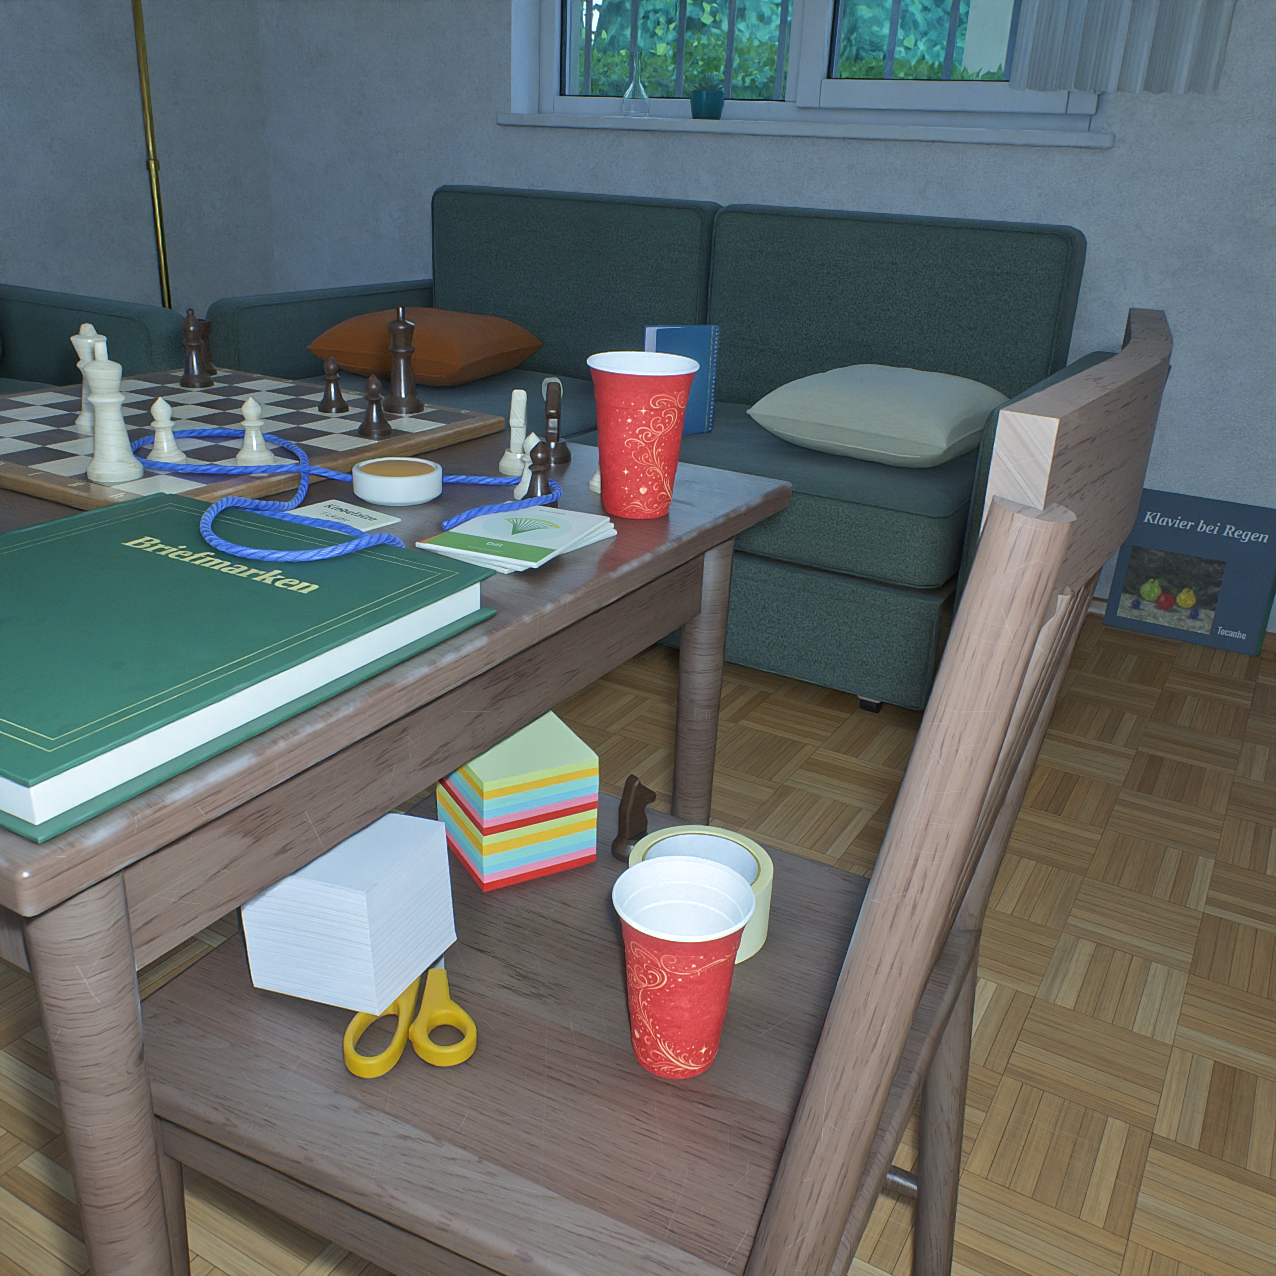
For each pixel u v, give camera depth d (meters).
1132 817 1.902
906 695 2.103
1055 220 2.566
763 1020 0.733
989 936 1.589
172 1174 0.720
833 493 2.068
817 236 2.585
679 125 2.891
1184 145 2.405
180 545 0.678
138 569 0.638
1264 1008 1.476
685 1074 0.682
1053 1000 1.471
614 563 0.768
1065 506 0.391
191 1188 1.151
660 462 0.846
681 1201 0.603
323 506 0.850
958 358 2.511
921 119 2.757
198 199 3.420
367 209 3.473
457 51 3.166
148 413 1.050
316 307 2.849
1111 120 2.456
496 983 0.754
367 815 0.659
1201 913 1.661
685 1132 0.646
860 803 1.903
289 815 0.603
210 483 0.849
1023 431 0.362
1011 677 0.380
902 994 0.433
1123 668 2.478
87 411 0.975
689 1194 0.607
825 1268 0.500
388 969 0.705
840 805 1.895
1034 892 1.690
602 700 2.217
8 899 0.430
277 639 0.558
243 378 1.220
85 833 0.447
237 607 0.594
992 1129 1.269
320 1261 1.082
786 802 1.896
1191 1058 1.385
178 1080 0.664
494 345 2.745
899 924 0.421
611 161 3.042
